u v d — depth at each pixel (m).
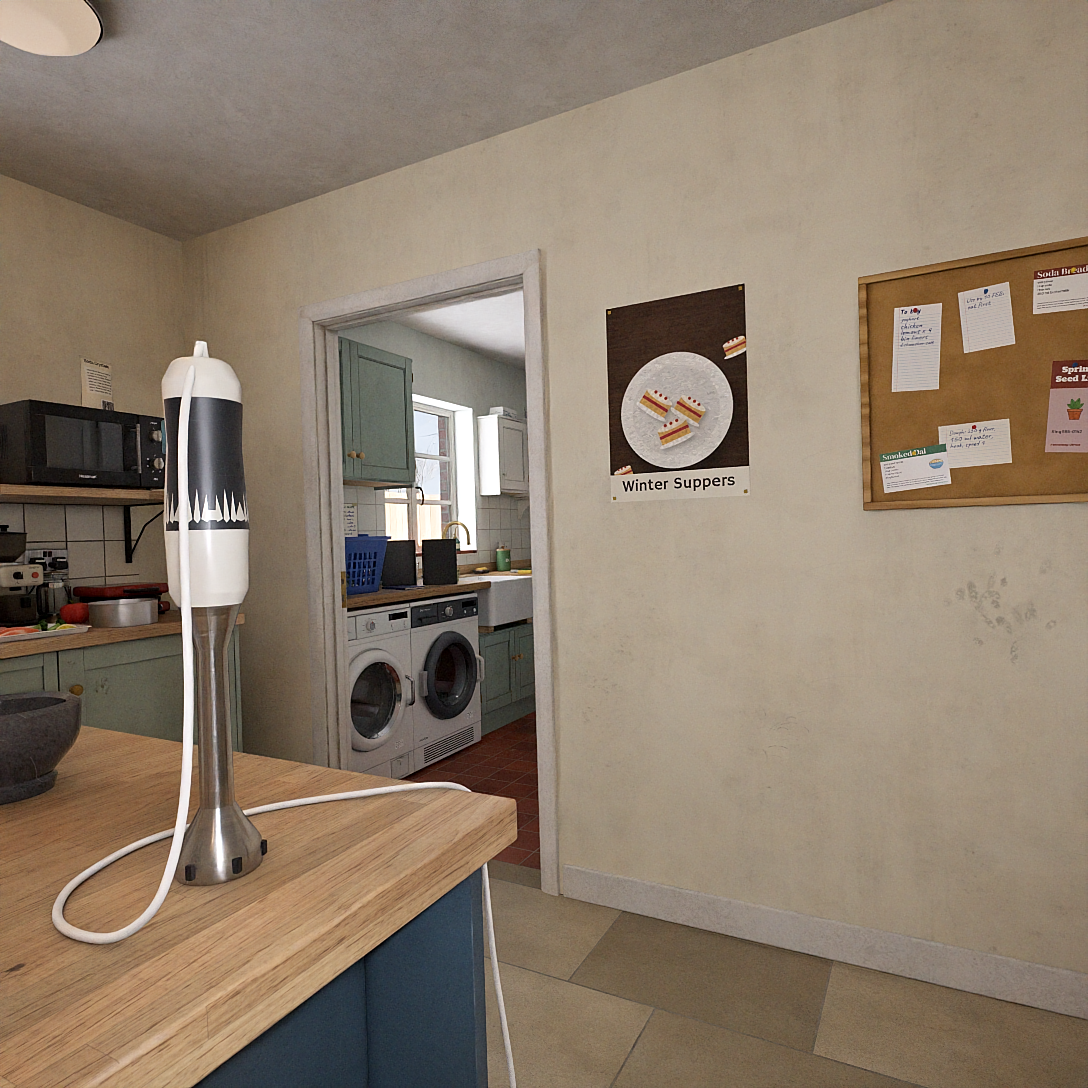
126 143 2.352
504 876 2.461
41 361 2.624
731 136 2.012
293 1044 0.649
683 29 1.896
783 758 1.990
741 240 2.007
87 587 2.559
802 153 1.925
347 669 2.892
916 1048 1.596
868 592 1.877
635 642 2.186
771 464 1.984
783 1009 1.739
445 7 1.792
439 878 0.578
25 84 2.040
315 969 0.462
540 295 2.294
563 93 2.155
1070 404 1.654
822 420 1.919
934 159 1.781
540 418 2.299
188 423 0.529
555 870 2.316
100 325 2.814
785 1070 1.543
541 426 2.298
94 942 0.453
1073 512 1.668
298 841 0.604
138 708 2.310
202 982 0.413
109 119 2.218
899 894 1.861
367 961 0.733
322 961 0.467
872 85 1.842
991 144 1.724
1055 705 1.694
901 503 1.817
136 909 0.499
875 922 1.890
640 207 2.143
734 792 2.056
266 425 2.913
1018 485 1.707
